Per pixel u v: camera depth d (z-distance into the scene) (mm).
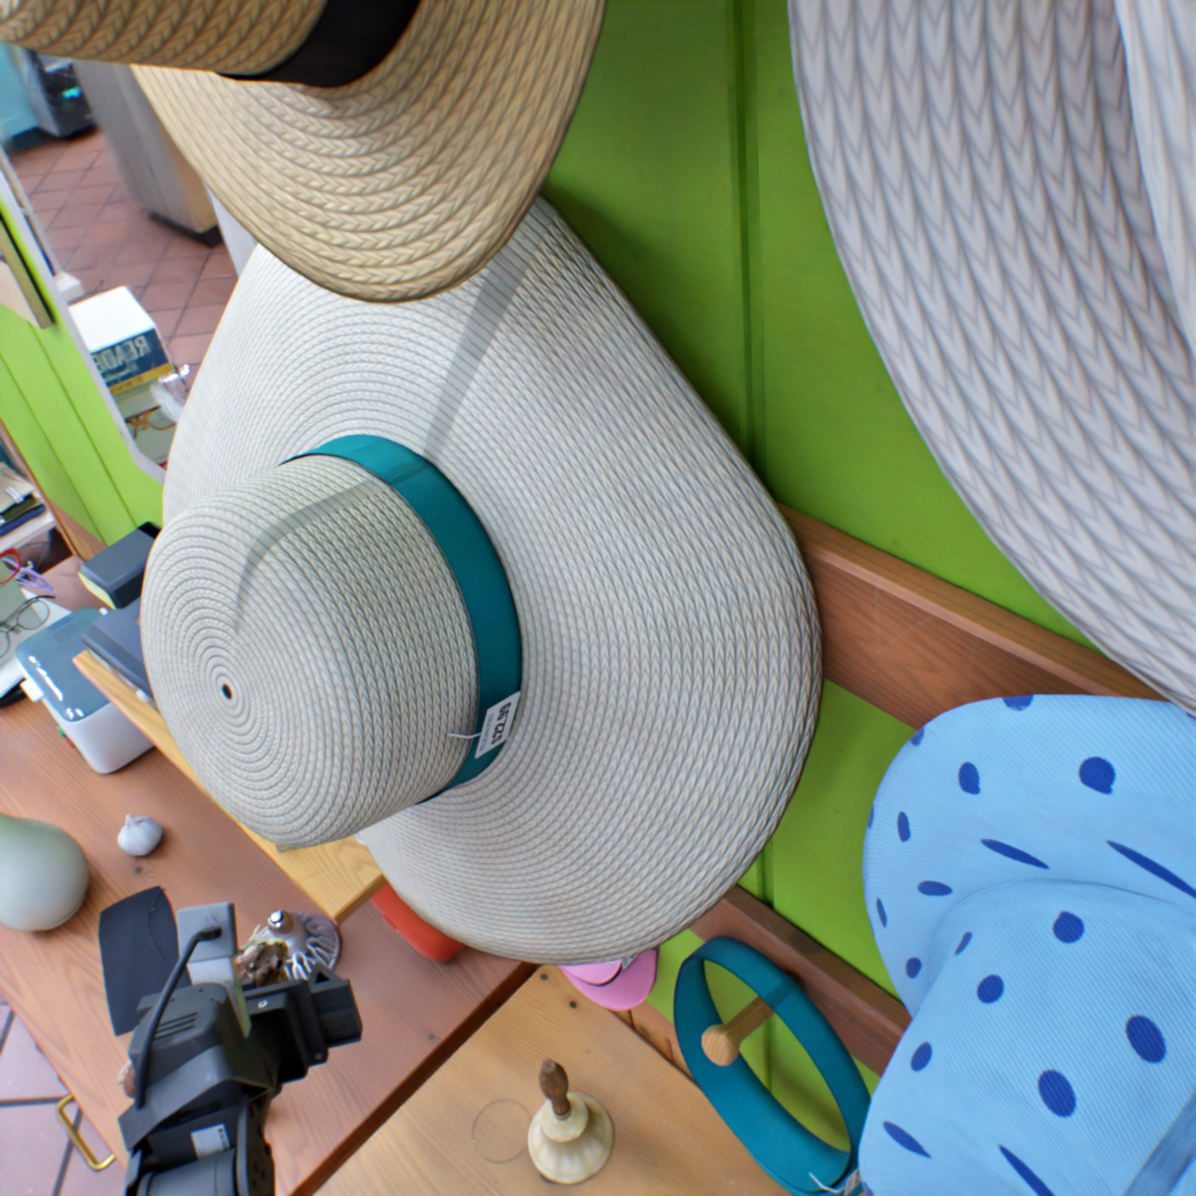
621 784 543
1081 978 326
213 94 452
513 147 340
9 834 1294
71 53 336
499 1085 1139
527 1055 1157
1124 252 230
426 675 495
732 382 493
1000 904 374
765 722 517
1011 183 239
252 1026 822
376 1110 1179
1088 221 233
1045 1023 321
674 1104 1106
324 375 563
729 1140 1077
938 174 247
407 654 487
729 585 489
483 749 528
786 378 468
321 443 577
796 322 446
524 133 333
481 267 375
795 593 491
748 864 538
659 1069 1132
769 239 431
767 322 457
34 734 1610
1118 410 241
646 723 524
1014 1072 316
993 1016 335
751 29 392
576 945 619
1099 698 334
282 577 470
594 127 463
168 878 1410
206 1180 675
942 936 410
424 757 511
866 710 562
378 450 534
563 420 483
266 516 479
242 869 1407
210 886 1394
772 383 475
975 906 386
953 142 243
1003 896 371
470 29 341
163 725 1179
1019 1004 332
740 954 761
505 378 495
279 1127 1174
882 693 510
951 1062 333
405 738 495
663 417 462
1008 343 250
